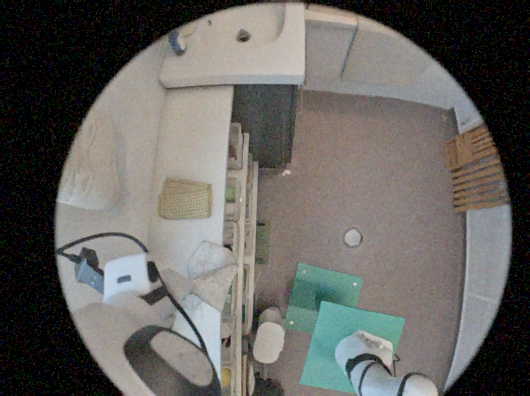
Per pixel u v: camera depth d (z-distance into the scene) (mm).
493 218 1038
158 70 514
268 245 1308
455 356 1218
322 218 1335
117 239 434
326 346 711
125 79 389
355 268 1323
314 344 711
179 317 545
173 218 541
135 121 461
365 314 715
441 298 1311
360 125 1354
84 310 150
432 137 1352
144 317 205
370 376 499
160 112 564
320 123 1354
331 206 1338
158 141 563
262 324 1020
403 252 1326
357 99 1361
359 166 1345
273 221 1332
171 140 563
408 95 1302
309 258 1325
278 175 1343
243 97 634
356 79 1176
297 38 521
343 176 1344
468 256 1242
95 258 264
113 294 230
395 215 1335
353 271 1323
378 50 919
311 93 1362
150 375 140
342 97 1361
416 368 1291
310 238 1330
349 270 1323
